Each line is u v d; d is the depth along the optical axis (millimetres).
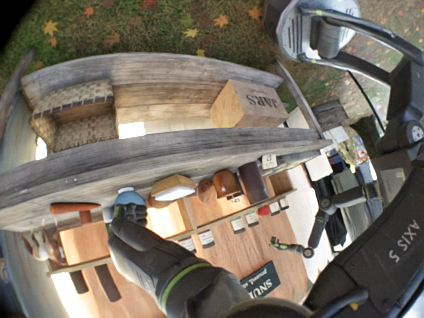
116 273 626
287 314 58
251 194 590
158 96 706
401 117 390
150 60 478
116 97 557
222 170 547
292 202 1610
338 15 346
